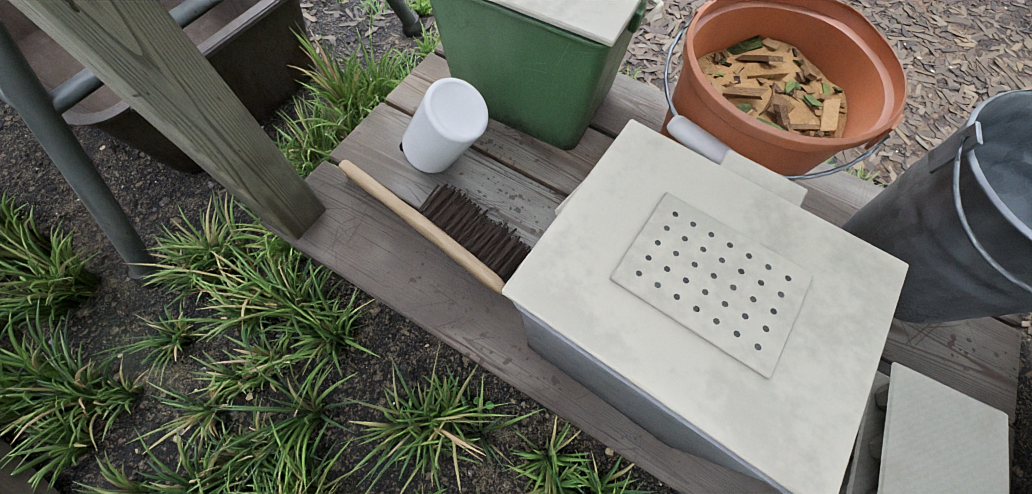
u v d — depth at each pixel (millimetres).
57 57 864
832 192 574
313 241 522
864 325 280
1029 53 955
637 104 633
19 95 428
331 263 510
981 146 452
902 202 433
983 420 357
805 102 450
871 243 472
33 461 515
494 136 600
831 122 434
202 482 505
